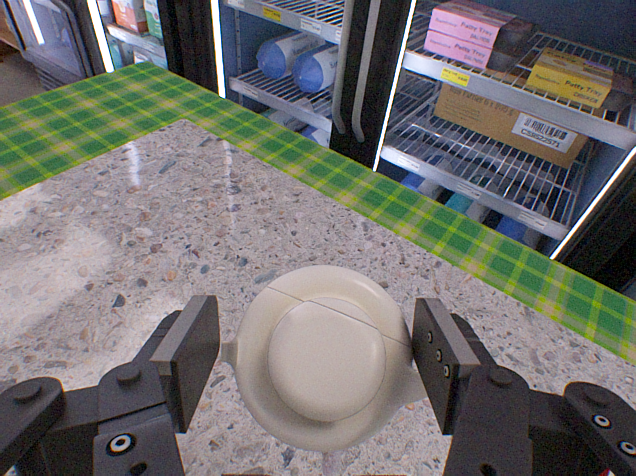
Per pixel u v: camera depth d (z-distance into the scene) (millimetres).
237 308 515
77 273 527
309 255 594
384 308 128
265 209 658
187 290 527
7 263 526
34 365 432
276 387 105
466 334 110
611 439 68
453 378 92
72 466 78
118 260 550
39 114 797
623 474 64
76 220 596
